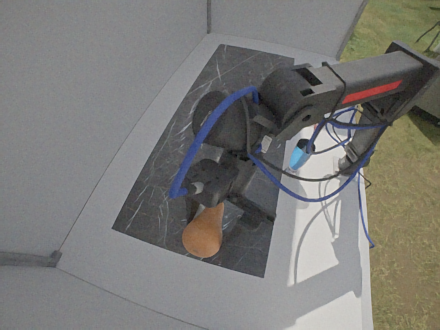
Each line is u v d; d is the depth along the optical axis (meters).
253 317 0.435
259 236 0.541
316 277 0.487
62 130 0.425
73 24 0.375
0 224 0.338
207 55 1.017
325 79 0.224
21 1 0.293
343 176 0.641
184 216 0.561
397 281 1.165
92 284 0.451
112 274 0.467
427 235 1.338
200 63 0.971
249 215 0.283
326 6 0.898
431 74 0.246
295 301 0.456
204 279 0.478
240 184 0.279
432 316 1.071
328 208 0.592
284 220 0.568
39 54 0.332
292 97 0.214
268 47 1.102
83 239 0.506
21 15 0.296
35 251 0.418
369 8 4.252
